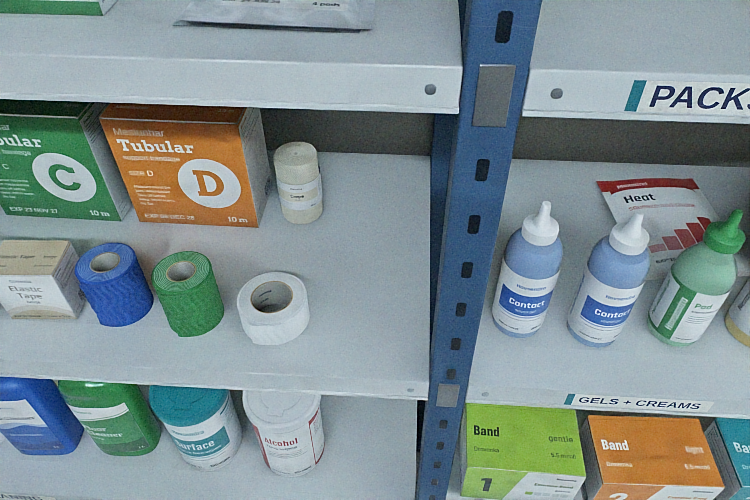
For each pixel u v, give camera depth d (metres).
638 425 0.880
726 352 0.643
